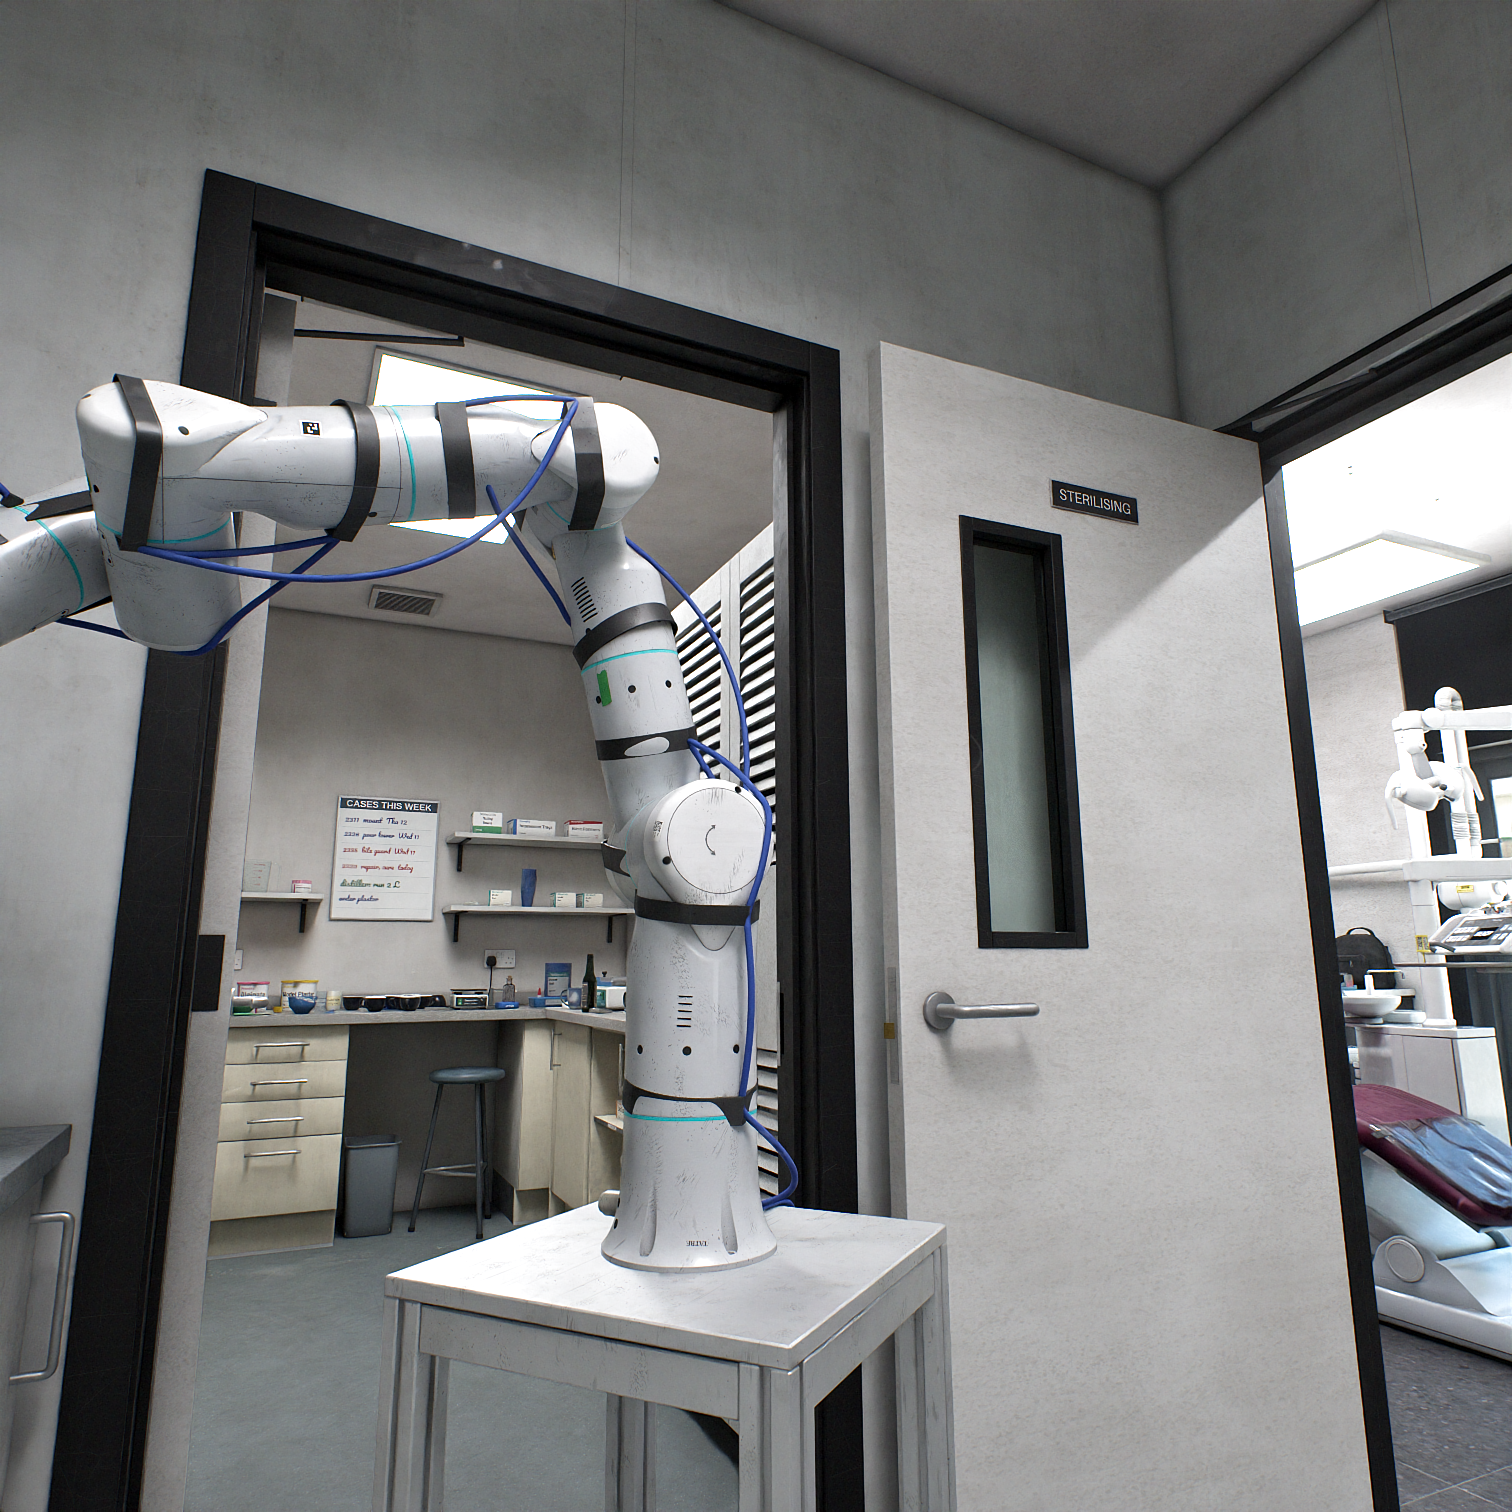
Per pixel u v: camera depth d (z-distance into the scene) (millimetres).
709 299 1684
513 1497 2115
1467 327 1621
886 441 1599
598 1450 2318
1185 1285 1536
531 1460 2273
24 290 1248
